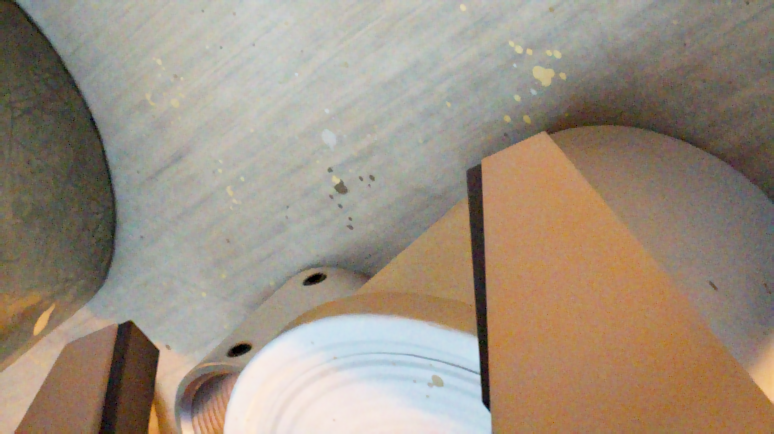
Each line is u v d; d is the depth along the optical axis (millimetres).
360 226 410
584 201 142
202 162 432
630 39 345
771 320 317
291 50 399
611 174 332
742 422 109
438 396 285
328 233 417
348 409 299
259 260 436
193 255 450
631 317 126
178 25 417
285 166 416
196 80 421
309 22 392
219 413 416
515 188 150
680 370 117
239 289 445
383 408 294
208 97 421
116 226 463
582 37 352
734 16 329
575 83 357
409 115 387
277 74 405
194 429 409
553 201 145
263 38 402
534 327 131
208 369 391
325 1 387
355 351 292
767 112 333
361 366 293
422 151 389
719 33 332
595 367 123
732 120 339
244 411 314
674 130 348
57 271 441
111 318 482
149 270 463
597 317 128
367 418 298
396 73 384
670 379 117
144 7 421
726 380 114
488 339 133
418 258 316
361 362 292
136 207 455
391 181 398
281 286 428
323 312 296
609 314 127
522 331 132
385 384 291
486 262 143
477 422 282
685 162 338
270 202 424
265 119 413
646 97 349
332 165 407
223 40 410
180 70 423
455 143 383
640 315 125
